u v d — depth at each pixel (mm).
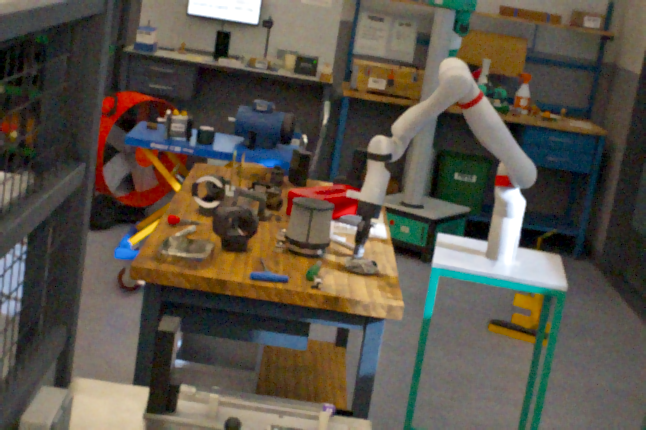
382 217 4377
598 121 8529
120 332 5338
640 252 7543
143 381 3404
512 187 3859
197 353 4380
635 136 7736
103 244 6693
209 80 8472
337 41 8410
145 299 3351
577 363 5936
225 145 5913
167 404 2273
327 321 3369
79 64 2212
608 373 5859
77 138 2242
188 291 3351
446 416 4966
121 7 8265
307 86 8480
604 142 8344
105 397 2320
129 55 7825
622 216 7852
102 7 2177
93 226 6938
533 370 4140
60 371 2343
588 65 8420
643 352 6295
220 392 2280
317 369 4624
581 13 8120
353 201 4253
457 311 6497
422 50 8423
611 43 8409
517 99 8151
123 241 5882
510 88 8480
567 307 6931
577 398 5434
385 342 5786
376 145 3681
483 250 3964
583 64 8420
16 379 2024
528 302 6169
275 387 4370
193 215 3961
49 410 1991
